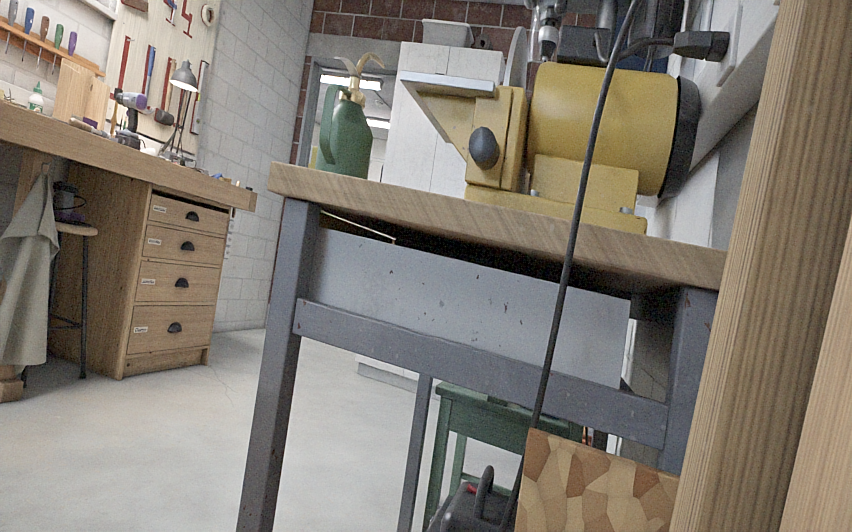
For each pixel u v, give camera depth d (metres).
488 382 0.539
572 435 1.316
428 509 1.415
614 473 0.420
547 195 0.676
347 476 2.028
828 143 0.213
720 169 0.682
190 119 3.395
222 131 3.757
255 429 0.614
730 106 0.588
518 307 0.571
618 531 0.416
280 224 4.651
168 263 2.648
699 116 0.646
